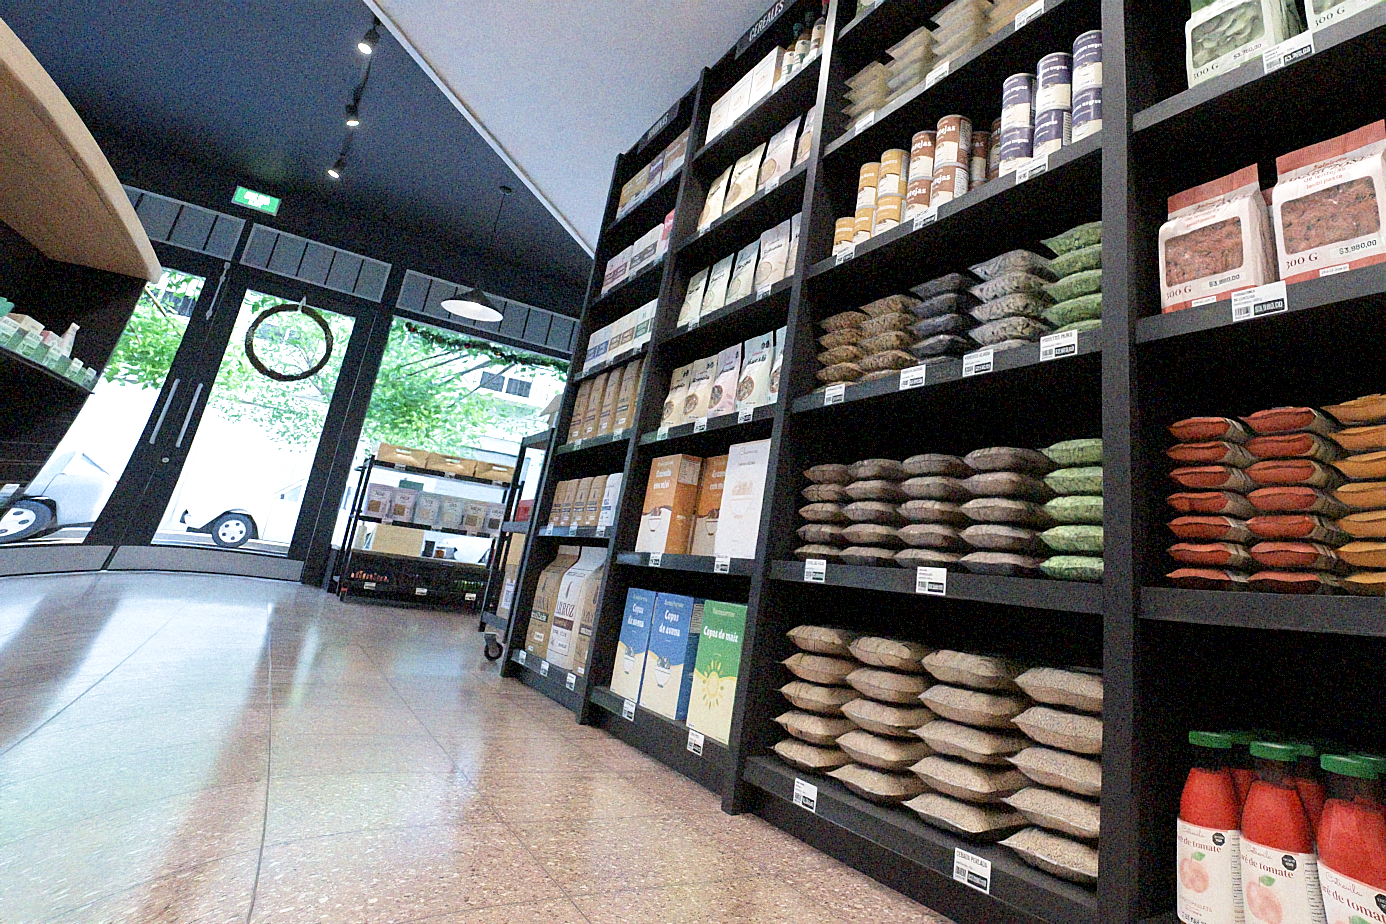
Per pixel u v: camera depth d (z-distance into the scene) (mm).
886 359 1475
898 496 1402
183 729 1528
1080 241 1170
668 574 2268
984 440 1662
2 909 987
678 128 3050
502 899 915
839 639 1391
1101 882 819
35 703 1816
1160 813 868
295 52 4193
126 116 5110
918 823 1120
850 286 1788
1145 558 938
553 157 3657
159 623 2868
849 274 1720
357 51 4141
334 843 1028
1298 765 928
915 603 1698
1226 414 1135
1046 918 874
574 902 933
